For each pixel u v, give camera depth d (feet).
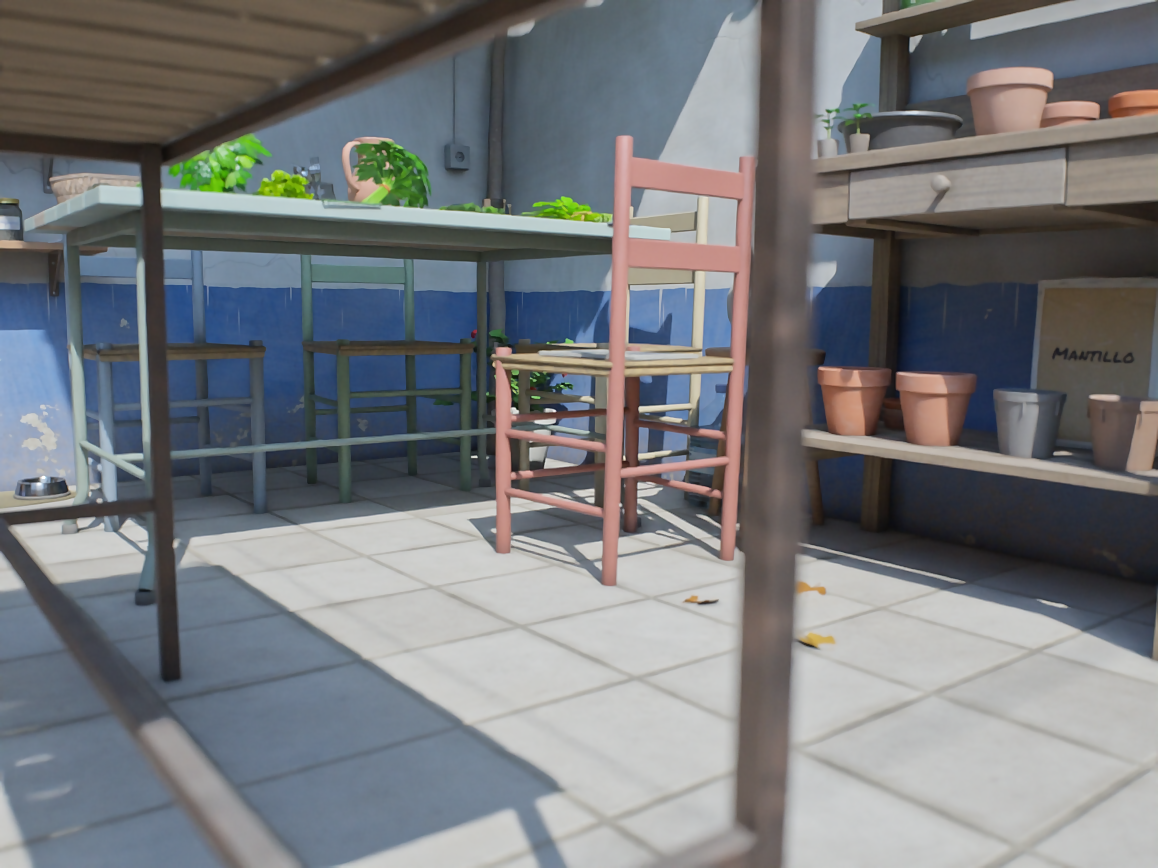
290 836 3.290
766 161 1.528
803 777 3.762
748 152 9.156
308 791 3.607
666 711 4.391
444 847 3.241
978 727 4.224
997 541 7.441
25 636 5.248
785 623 1.608
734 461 6.995
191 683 4.637
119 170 9.752
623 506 8.194
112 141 4.338
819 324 8.645
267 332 10.852
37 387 9.510
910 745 4.047
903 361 7.996
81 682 4.615
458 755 3.928
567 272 11.464
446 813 3.465
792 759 1.658
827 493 8.698
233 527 8.002
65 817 3.370
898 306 7.912
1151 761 3.881
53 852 3.145
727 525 7.063
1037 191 5.386
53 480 9.309
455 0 2.354
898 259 7.850
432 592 6.224
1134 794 3.607
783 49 1.485
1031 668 4.943
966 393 6.327
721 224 9.491
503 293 12.123
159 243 4.422
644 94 10.224
